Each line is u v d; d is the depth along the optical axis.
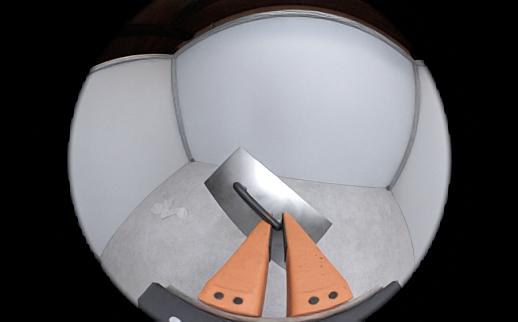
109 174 0.204
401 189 0.282
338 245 0.270
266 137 0.579
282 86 0.423
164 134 0.607
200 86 0.527
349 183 0.538
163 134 0.599
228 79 0.470
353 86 0.301
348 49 0.207
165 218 0.383
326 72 0.322
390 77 0.156
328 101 0.388
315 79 0.358
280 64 0.369
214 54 0.400
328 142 0.480
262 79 0.431
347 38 0.169
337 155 0.493
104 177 0.164
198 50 0.392
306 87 0.392
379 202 0.365
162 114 0.551
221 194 0.148
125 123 0.290
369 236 0.240
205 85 0.517
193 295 0.116
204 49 0.385
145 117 0.425
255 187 0.144
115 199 0.225
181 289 0.120
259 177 0.149
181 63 0.456
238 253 0.054
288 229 0.080
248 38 0.320
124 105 0.246
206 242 0.325
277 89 0.437
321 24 0.175
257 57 0.374
